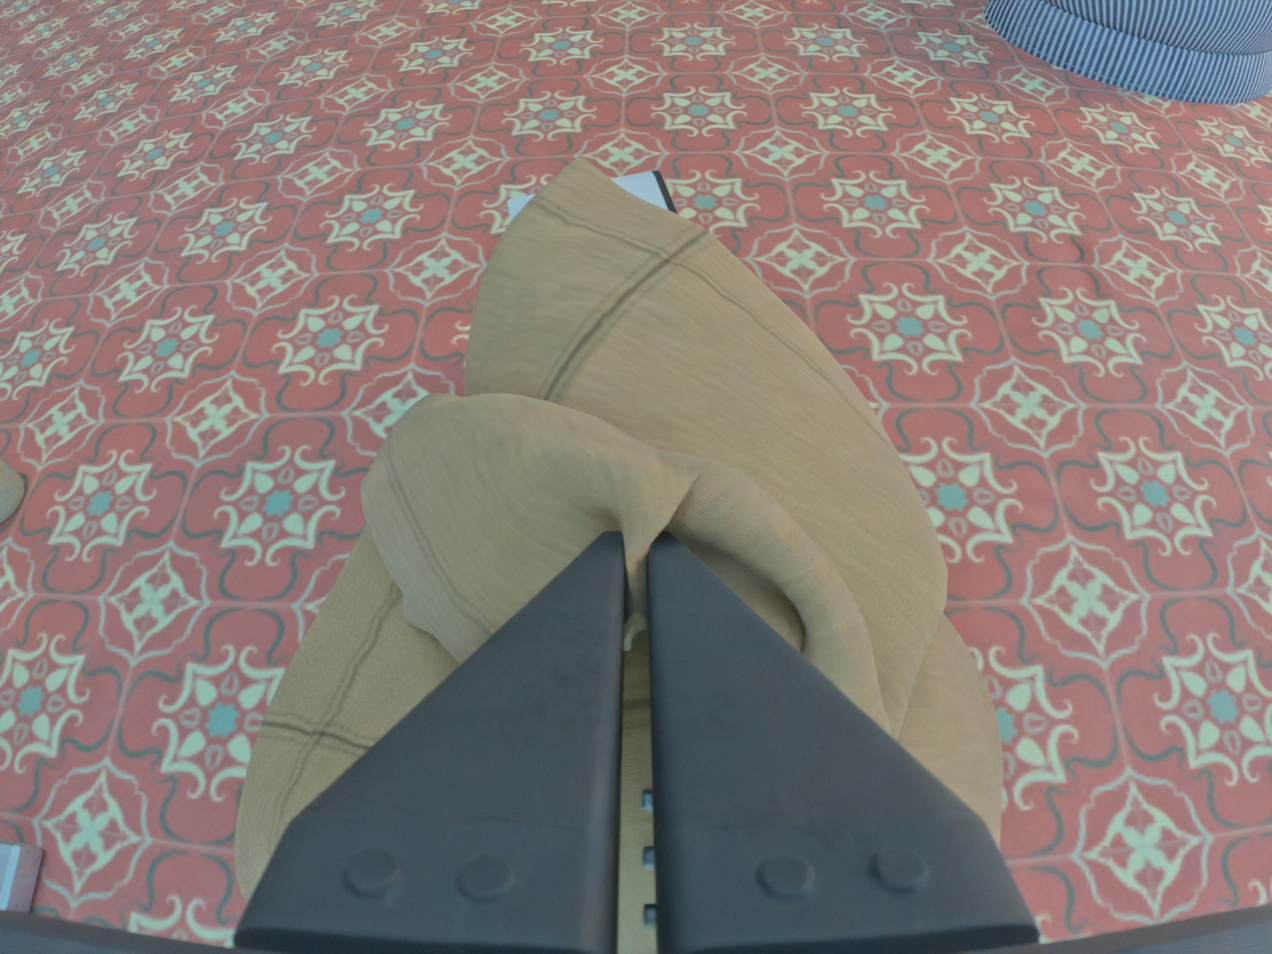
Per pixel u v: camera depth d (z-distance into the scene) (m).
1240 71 0.366
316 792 0.190
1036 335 0.284
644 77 0.392
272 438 0.270
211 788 0.203
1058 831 0.189
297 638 0.228
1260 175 0.345
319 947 0.052
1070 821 0.190
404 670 0.219
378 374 0.284
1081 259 0.307
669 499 0.124
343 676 0.219
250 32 0.459
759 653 0.091
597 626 0.098
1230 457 0.251
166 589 0.238
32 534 0.251
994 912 0.052
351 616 0.229
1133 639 0.217
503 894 0.055
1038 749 0.201
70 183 0.376
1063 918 0.176
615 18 0.432
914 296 0.296
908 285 0.300
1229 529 0.235
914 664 0.141
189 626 0.230
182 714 0.215
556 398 0.174
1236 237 0.316
